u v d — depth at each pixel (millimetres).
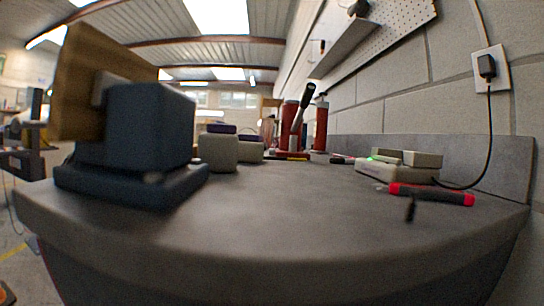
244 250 93
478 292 117
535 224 87
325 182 274
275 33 4018
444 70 317
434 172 266
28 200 77
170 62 5902
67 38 87
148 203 121
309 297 88
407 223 127
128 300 96
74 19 2034
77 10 1986
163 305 96
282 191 213
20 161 1062
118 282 94
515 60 124
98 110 137
